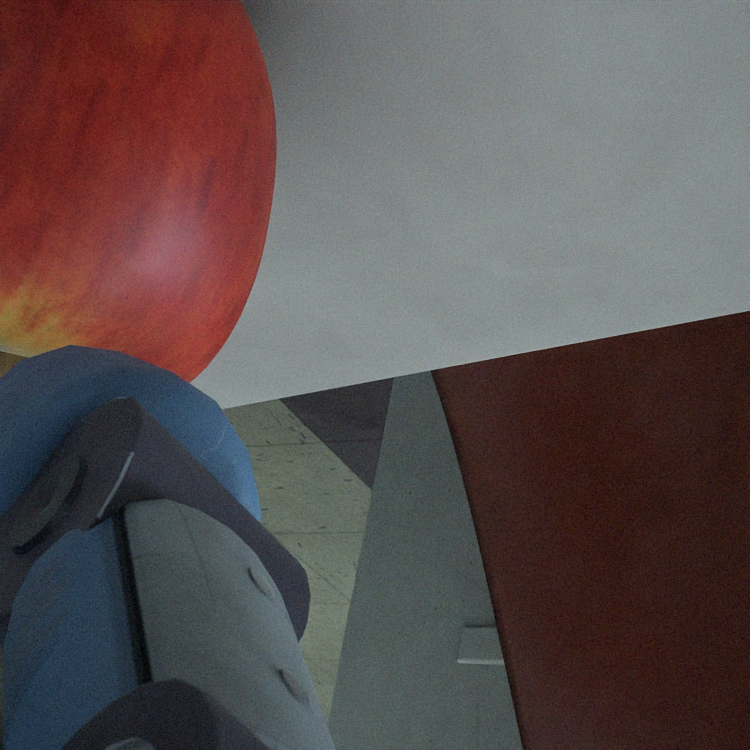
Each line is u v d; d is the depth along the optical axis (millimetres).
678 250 243
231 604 78
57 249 170
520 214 244
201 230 182
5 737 78
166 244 178
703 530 709
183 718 62
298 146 242
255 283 283
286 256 272
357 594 966
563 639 722
